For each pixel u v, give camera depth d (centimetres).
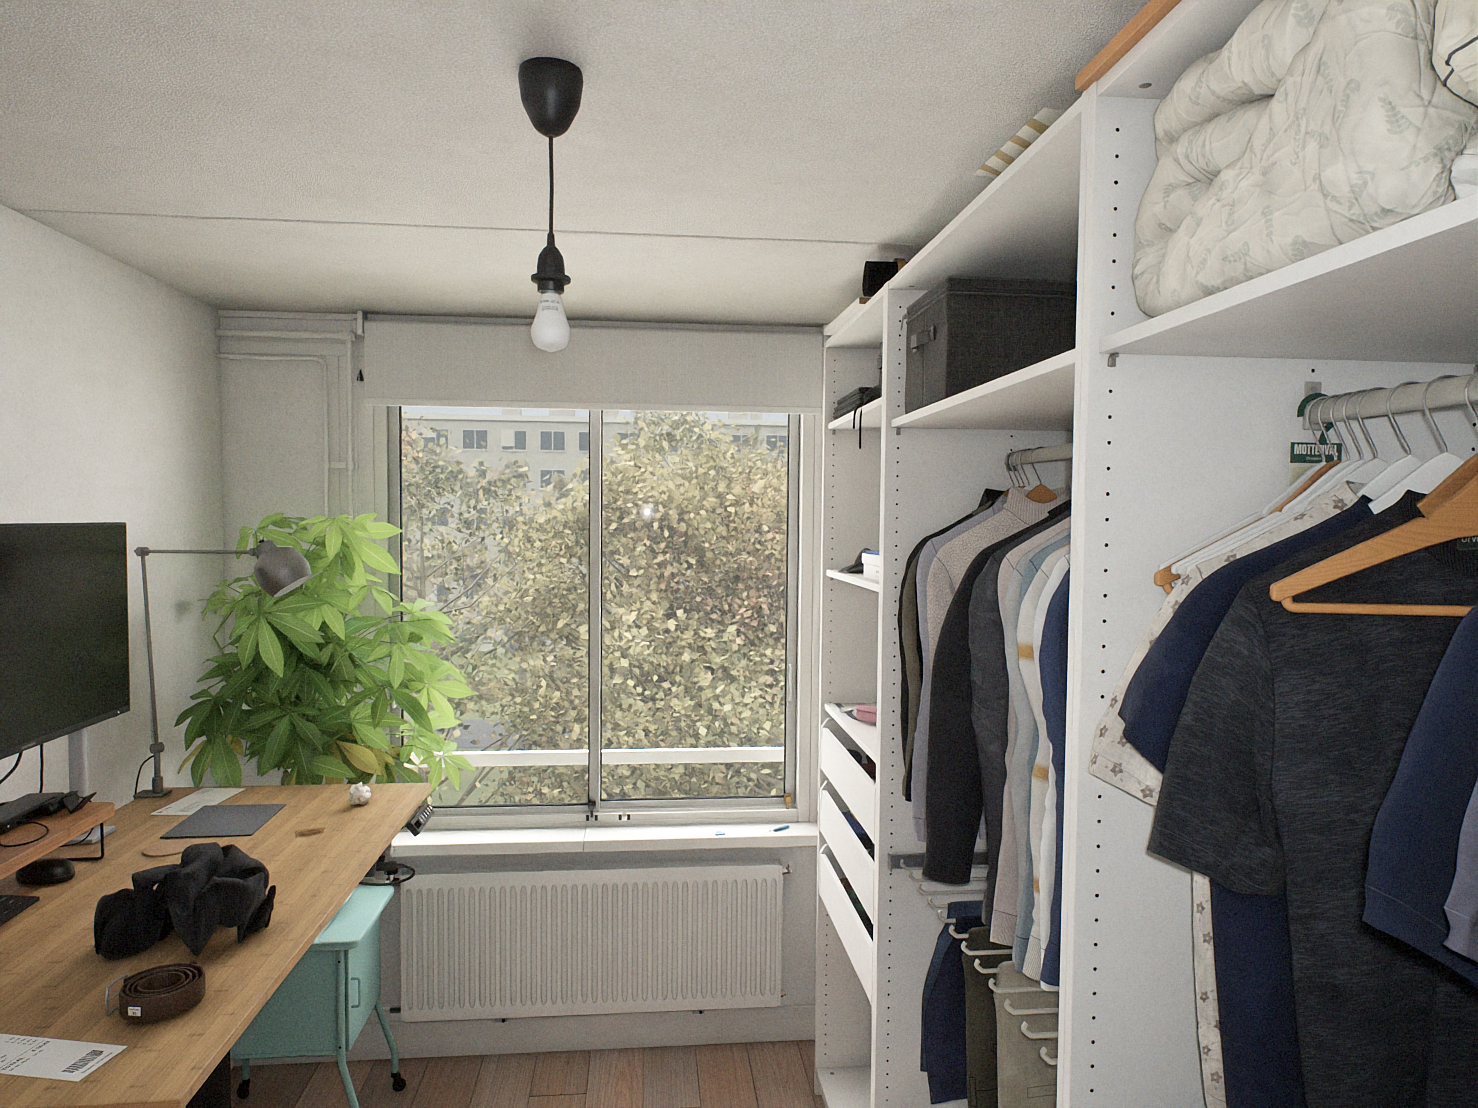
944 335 183.8
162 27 126.7
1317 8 84.5
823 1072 298.5
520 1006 313.5
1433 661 96.8
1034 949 150.0
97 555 200.3
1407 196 77.5
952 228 171.4
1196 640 104.0
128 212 205.3
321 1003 263.0
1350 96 78.6
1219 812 101.2
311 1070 312.0
